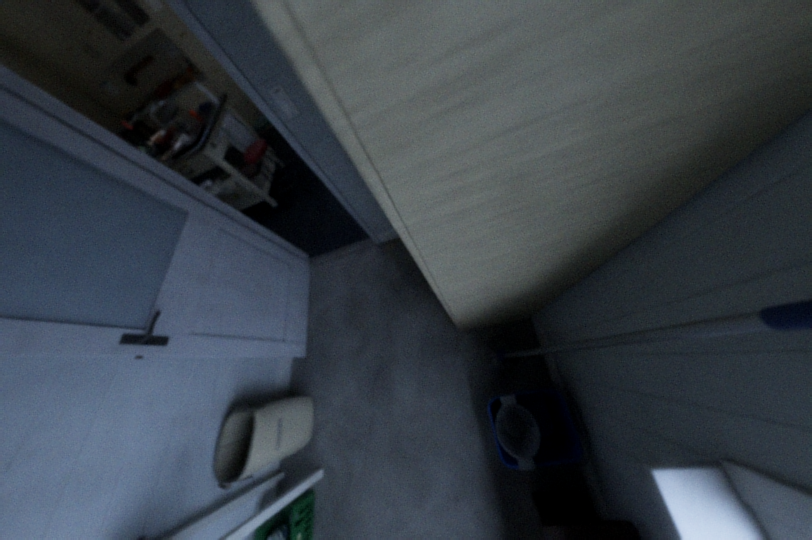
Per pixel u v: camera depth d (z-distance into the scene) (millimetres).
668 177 291
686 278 395
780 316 241
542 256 476
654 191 315
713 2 137
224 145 2238
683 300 409
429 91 157
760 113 219
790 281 271
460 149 204
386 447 1364
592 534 690
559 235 397
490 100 169
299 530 1238
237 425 1299
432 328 1546
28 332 692
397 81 149
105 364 918
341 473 1393
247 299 1446
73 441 812
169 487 1022
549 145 215
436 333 1524
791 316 233
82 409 844
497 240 378
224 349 1223
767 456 332
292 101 913
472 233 344
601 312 664
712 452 415
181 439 1095
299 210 2590
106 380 912
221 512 1133
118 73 3210
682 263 396
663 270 436
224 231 1415
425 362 1476
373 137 181
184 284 1123
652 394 534
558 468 1081
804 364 275
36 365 774
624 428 672
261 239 1671
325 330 1837
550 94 172
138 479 940
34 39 2817
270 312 1592
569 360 966
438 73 148
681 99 192
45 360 792
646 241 460
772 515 330
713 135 236
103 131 1003
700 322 317
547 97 173
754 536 354
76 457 812
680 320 423
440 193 253
